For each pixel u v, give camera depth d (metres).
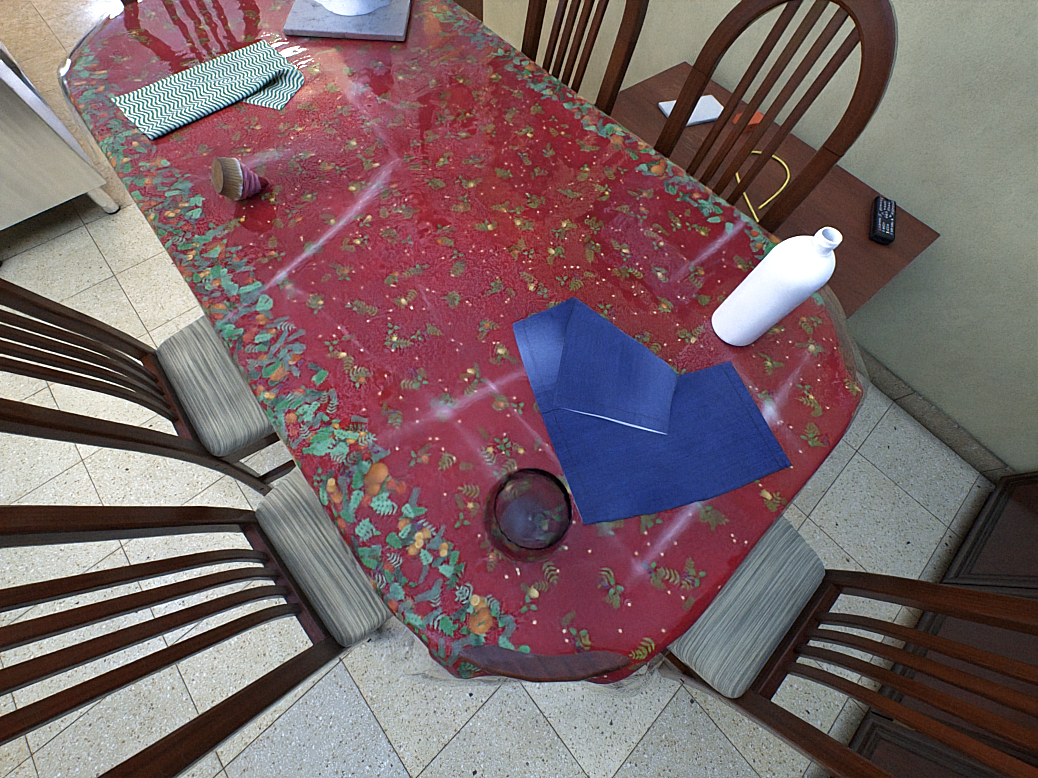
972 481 1.340
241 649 1.057
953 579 1.114
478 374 0.581
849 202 1.104
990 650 0.918
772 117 0.708
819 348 0.622
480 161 0.768
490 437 0.543
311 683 1.034
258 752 0.973
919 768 0.843
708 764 1.003
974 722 0.444
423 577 0.469
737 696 0.681
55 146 1.364
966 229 1.063
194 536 1.163
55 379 0.591
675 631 0.456
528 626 0.453
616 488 0.519
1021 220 0.978
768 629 0.717
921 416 1.402
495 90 0.862
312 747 0.982
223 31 0.905
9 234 1.575
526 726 1.018
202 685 1.022
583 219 0.718
